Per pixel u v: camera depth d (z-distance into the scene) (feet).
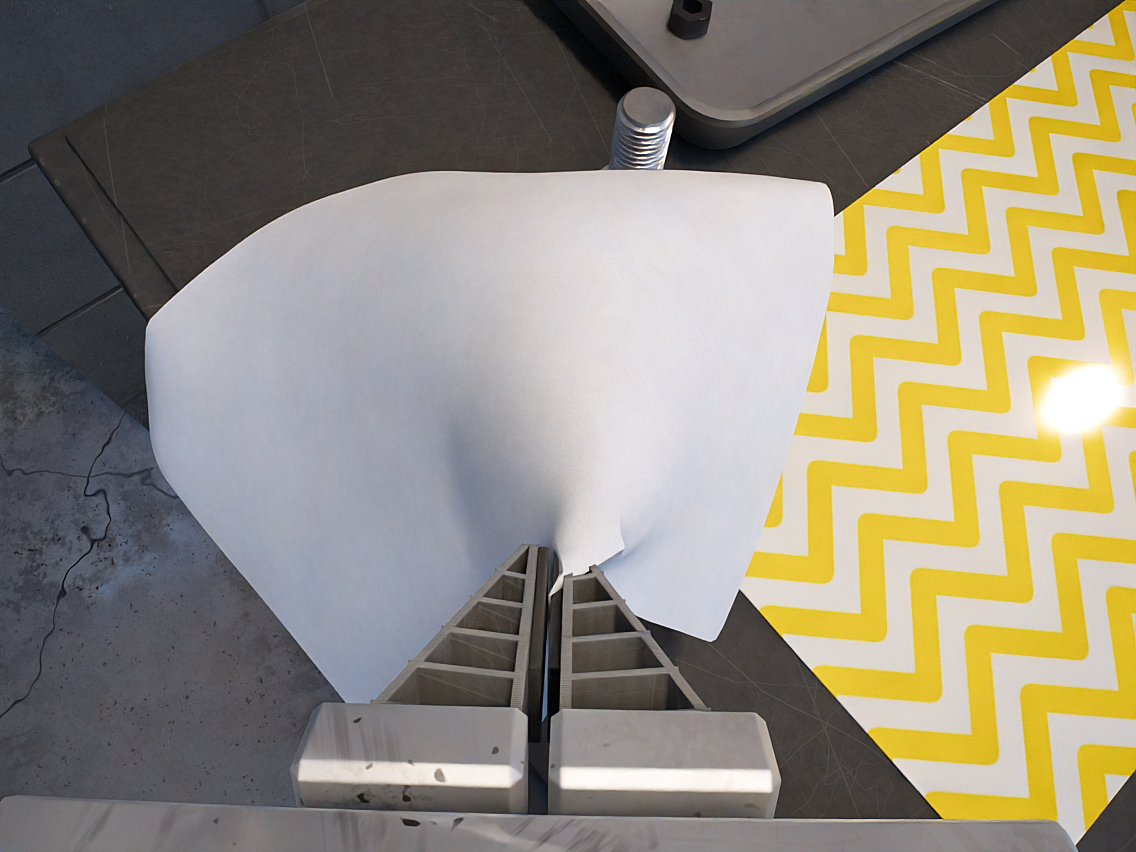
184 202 1.033
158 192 1.037
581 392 0.534
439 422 0.661
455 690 0.369
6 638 3.681
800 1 1.232
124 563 3.849
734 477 0.673
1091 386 1.016
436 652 0.383
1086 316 1.056
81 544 3.868
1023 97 1.198
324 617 0.922
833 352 1.009
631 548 0.509
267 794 3.516
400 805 0.298
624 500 0.494
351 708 0.319
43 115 2.234
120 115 1.080
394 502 0.761
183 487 1.015
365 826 0.264
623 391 0.542
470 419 0.611
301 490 0.878
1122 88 1.222
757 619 0.881
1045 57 1.239
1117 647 0.891
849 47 1.202
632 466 0.509
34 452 4.023
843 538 0.918
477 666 0.400
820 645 0.871
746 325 0.679
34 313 2.745
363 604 0.855
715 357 0.633
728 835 0.265
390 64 1.142
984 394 1.001
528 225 0.653
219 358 0.936
